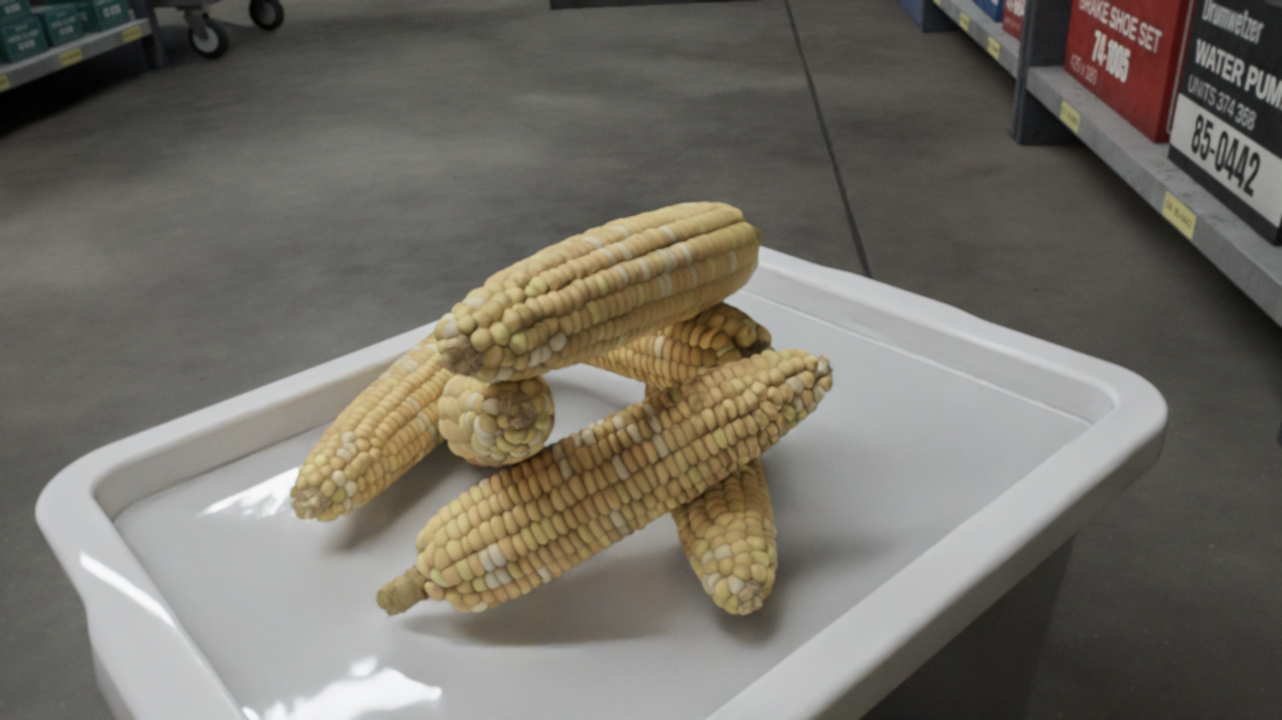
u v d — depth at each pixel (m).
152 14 2.458
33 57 2.076
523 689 0.381
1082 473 0.434
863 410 0.542
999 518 0.410
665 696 0.371
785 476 0.495
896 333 0.586
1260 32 0.923
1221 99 0.999
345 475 0.452
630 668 0.386
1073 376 0.510
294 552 0.460
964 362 0.557
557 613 0.418
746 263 0.433
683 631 0.402
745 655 0.386
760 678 0.342
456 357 0.325
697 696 0.369
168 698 0.349
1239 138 0.964
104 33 2.295
